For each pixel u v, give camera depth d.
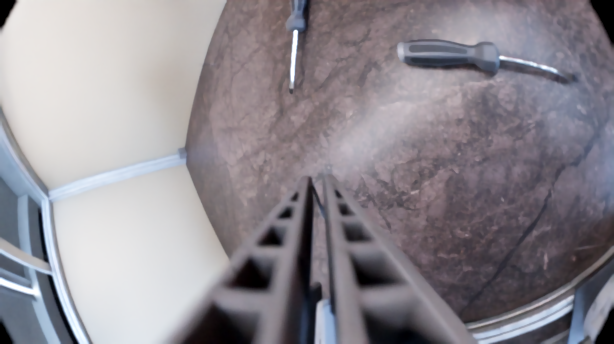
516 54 0.099
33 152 0.241
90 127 0.406
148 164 0.737
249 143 0.437
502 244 0.150
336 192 0.077
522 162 0.125
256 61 0.358
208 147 0.615
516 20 0.081
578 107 0.056
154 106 0.546
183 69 0.505
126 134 0.548
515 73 0.108
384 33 0.193
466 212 0.180
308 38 0.266
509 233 0.143
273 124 0.367
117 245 0.536
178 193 0.789
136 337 0.399
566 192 0.085
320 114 0.290
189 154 0.797
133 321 0.429
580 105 0.053
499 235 0.153
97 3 0.162
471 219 0.177
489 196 0.158
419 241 0.228
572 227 0.076
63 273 0.323
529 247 0.123
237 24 0.374
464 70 0.147
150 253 0.604
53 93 0.219
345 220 0.051
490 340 0.130
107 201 0.581
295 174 0.358
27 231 0.486
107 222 0.547
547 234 0.105
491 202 0.157
